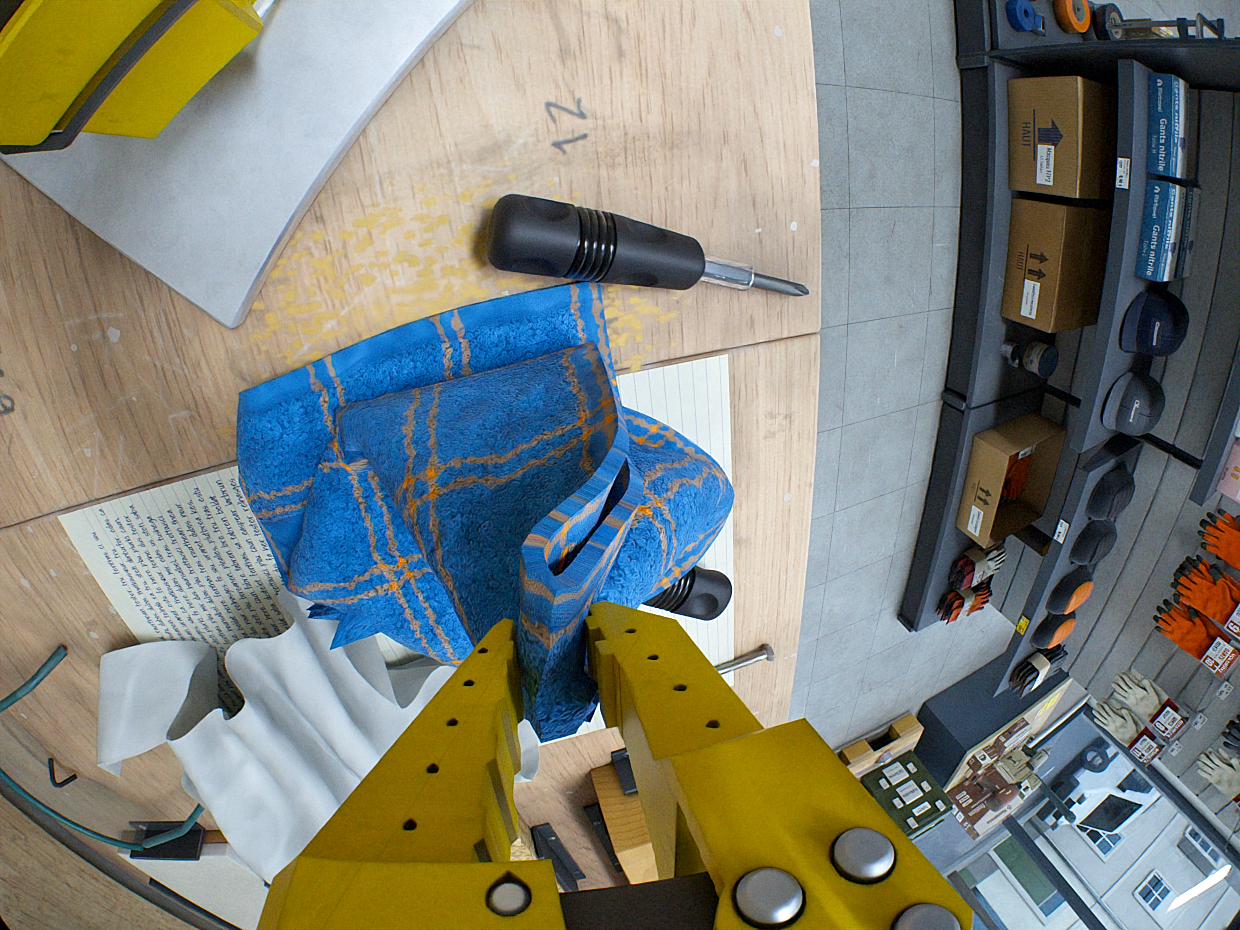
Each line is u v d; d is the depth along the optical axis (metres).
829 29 0.972
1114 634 1.338
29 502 0.144
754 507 0.279
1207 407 0.967
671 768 0.051
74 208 0.109
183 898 0.255
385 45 0.132
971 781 2.318
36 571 0.154
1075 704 2.807
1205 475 0.832
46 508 0.149
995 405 1.472
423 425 0.150
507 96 0.163
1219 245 0.833
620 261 0.177
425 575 0.200
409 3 0.128
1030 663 1.494
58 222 0.115
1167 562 1.136
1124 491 1.116
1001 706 2.408
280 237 0.146
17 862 0.139
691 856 0.053
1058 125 0.935
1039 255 1.138
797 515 0.292
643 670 0.082
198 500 0.178
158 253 0.130
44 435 0.139
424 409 0.155
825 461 1.489
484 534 0.125
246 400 0.160
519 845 0.312
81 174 0.105
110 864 0.244
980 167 1.163
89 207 0.112
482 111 0.162
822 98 1.042
